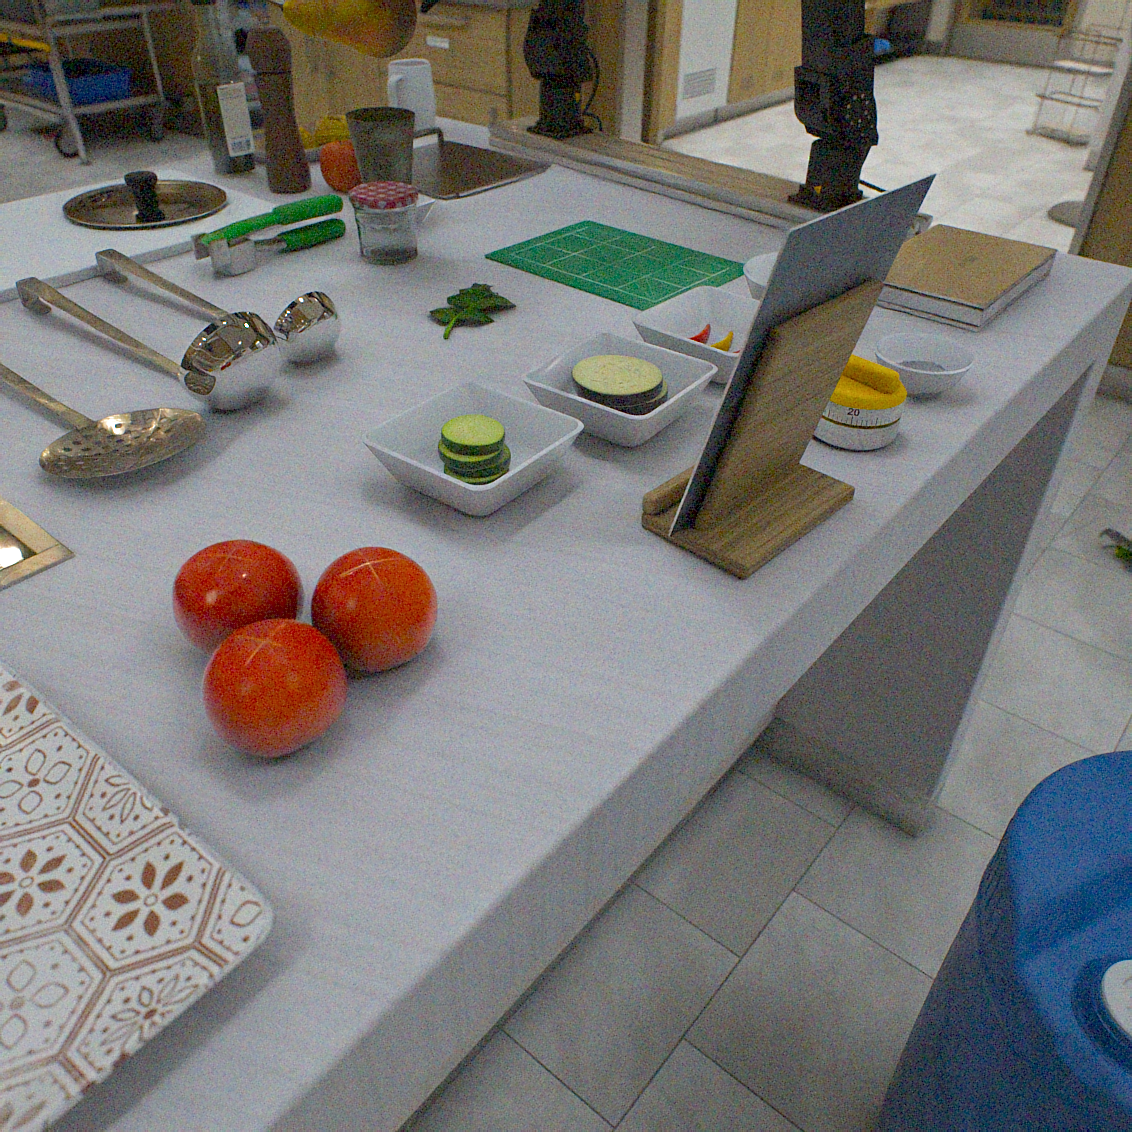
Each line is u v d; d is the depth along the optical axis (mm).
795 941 1397
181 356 832
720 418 534
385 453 629
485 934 406
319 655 453
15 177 4551
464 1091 1222
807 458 704
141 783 452
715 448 558
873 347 865
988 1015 741
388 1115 403
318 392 780
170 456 695
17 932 381
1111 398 2819
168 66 5116
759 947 1388
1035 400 866
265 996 369
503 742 476
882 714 1465
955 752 1465
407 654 502
